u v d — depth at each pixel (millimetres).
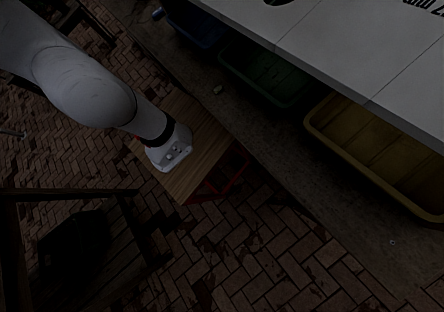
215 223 1106
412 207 178
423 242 211
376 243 224
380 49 143
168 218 1221
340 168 259
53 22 1638
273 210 1018
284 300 891
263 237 997
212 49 344
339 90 154
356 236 233
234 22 206
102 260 1017
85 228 1108
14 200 678
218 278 1018
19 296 512
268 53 349
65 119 1944
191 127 583
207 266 1055
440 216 170
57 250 1050
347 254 859
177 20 412
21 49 215
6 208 640
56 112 2040
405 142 240
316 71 159
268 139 306
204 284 1037
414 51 135
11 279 524
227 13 211
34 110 2221
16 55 215
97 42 2148
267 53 350
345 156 209
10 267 540
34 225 1661
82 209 1510
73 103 205
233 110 344
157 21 500
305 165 276
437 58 129
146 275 879
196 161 543
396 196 184
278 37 178
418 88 128
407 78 132
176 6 393
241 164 1151
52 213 1620
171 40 459
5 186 1988
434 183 206
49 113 2085
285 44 173
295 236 949
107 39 1885
